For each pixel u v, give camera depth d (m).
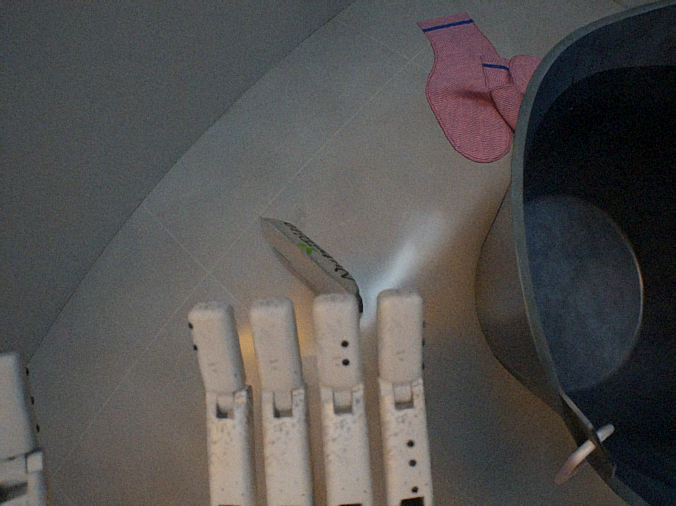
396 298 0.112
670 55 0.195
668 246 0.314
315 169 0.420
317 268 0.218
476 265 0.386
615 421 0.256
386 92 0.433
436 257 0.391
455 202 0.401
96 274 0.419
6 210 0.264
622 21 0.172
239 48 0.381
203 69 0.363
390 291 0.117
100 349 0.400
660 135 0.254
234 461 0.112
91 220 0.374
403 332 0.114
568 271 0.370
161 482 0.366
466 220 0.396
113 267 0.418
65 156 0.289
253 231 0.412
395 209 0.404
